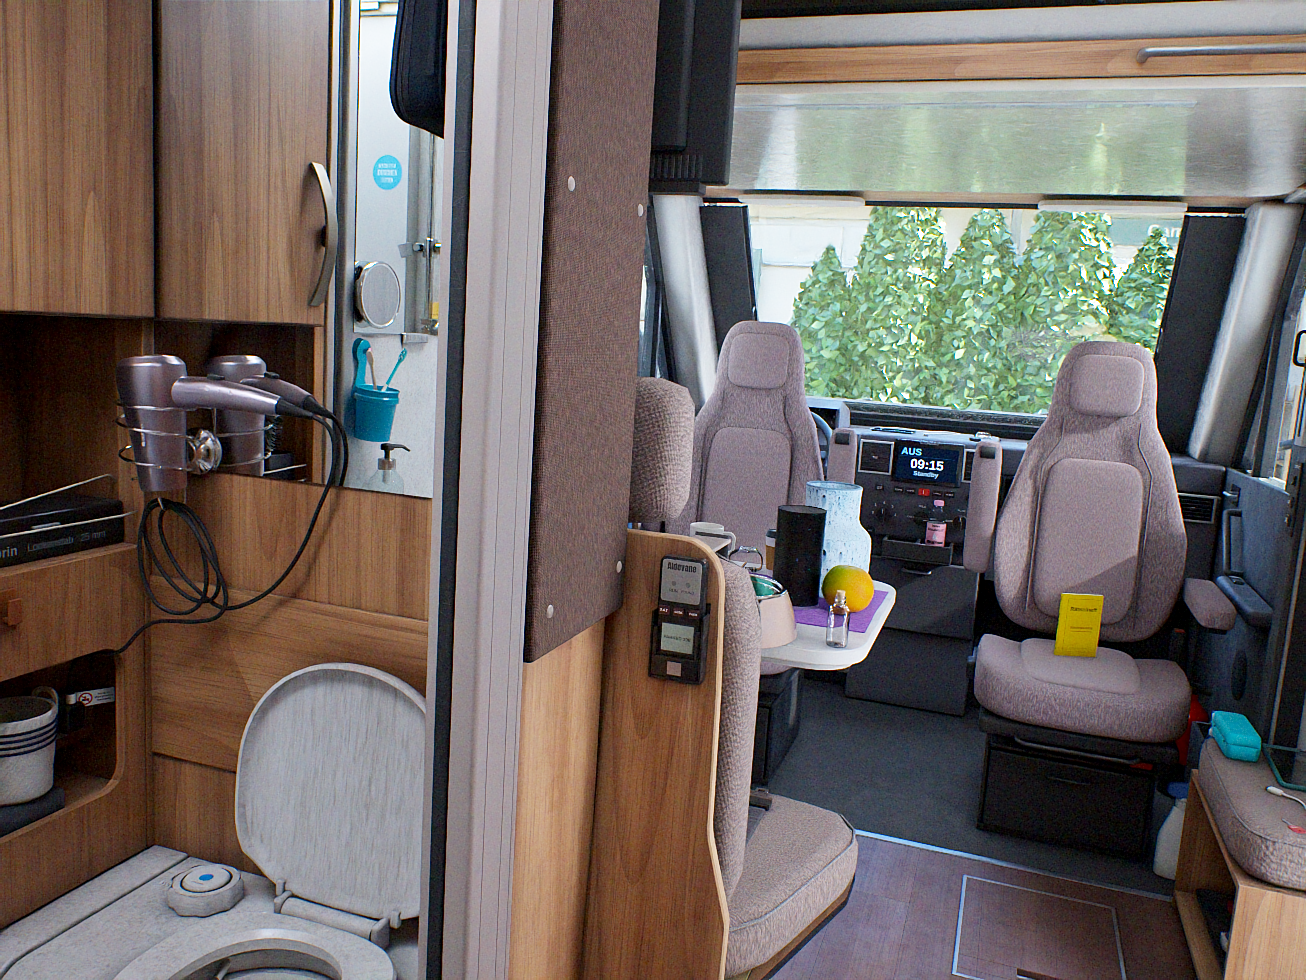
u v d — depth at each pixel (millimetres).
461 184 920
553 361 1046
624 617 1328
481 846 1023
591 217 1096
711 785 1307
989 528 3001
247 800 1433
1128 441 2919
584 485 1158
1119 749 2573
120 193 1375
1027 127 2032
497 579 993
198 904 1403
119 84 1355
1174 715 2517
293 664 1450
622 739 1342
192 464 1443
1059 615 2798
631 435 1282
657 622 1290
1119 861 2706
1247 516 3007
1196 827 2456
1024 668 2687
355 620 1406
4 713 1445
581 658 1260
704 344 3894
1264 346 3156
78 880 1457
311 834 1407
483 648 981
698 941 1315
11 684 1483
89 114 1318
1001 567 2996
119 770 1515
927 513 3599
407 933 1402
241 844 1419
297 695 1413
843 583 2081
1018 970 2206
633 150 1187
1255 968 1923
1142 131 2003
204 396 1356
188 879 1437
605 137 1108
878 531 3673
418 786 1353
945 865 2627
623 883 1350
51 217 1283
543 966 1253
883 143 2283
